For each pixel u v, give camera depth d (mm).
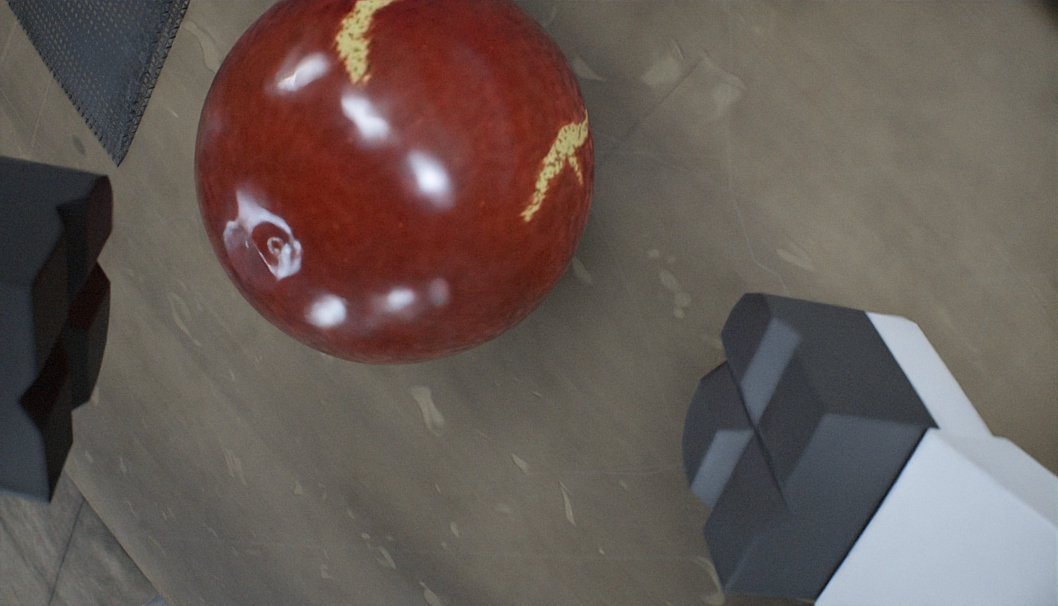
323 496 147
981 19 76
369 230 73
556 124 79
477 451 126
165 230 144
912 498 60
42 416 52
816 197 91
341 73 72
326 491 146
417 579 143
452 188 73
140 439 172
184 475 167
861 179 88
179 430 162
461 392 123
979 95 79
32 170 55
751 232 96
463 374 122
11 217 50
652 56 94
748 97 90
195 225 140
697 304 102
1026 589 53
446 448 129
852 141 87
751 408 69
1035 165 78
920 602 60
